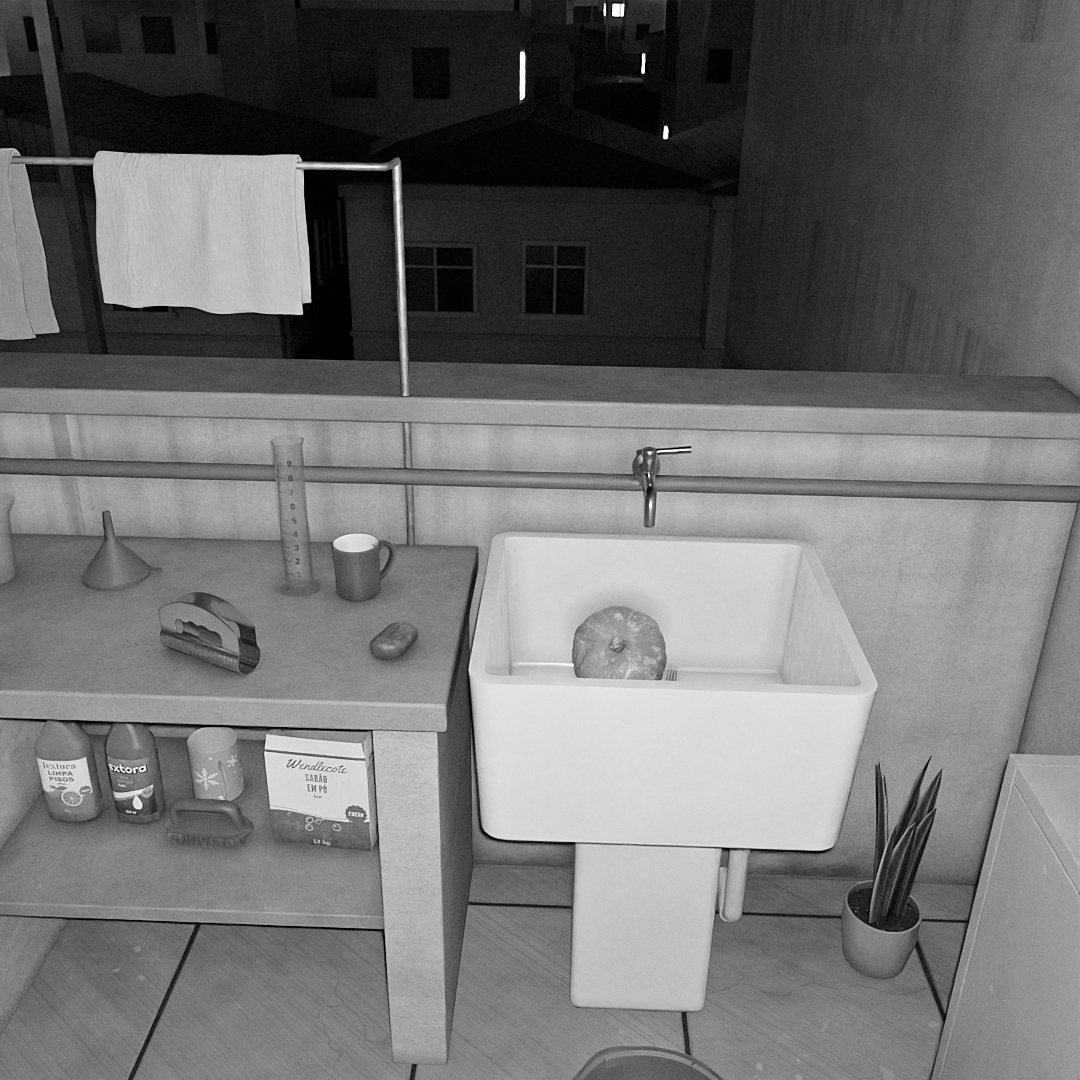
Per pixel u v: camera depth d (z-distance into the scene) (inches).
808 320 170.17
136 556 76.07
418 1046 75.69
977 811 90.49
